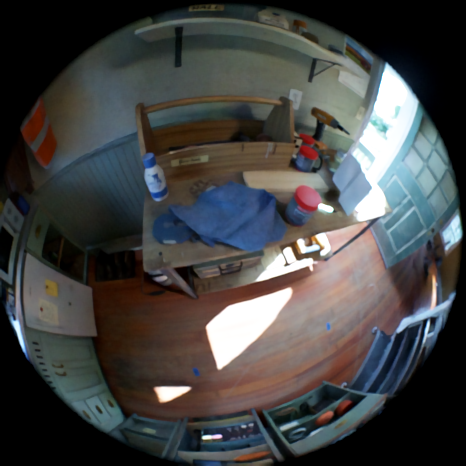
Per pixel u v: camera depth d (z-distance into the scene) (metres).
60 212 0.605
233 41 0.206
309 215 0.379
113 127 0.412
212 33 0.154
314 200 0.356
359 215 0.483
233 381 0.792
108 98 0.282
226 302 1.107
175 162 0.419
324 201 0.492
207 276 1.005
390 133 0.731
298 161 0.528
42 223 0.475
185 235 0.372
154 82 0.316
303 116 0.572
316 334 0.977
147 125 0.383
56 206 0.550
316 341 0.945
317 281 1.206
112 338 0.843
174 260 0.364
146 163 0.329
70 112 0.210
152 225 0.405
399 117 0.431
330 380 0.712
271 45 0.217
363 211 0.498
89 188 0.607
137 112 0.287
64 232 0.758
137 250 1.248
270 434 0.356
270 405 0.647
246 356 0.906
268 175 0.498
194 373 0.810
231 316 1.058
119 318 0.946
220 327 1.013
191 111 0.489
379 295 1.105
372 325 0.942
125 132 0.462
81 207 0.679
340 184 0.523
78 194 0.595
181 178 0.481
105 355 0.736
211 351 0.916
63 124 0.229
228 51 0.255
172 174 0.454
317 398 0.572
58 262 0.652
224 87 0.415
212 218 0.382
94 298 0.980
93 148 0.440
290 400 0.657
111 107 0.326
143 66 0.228
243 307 1.094
